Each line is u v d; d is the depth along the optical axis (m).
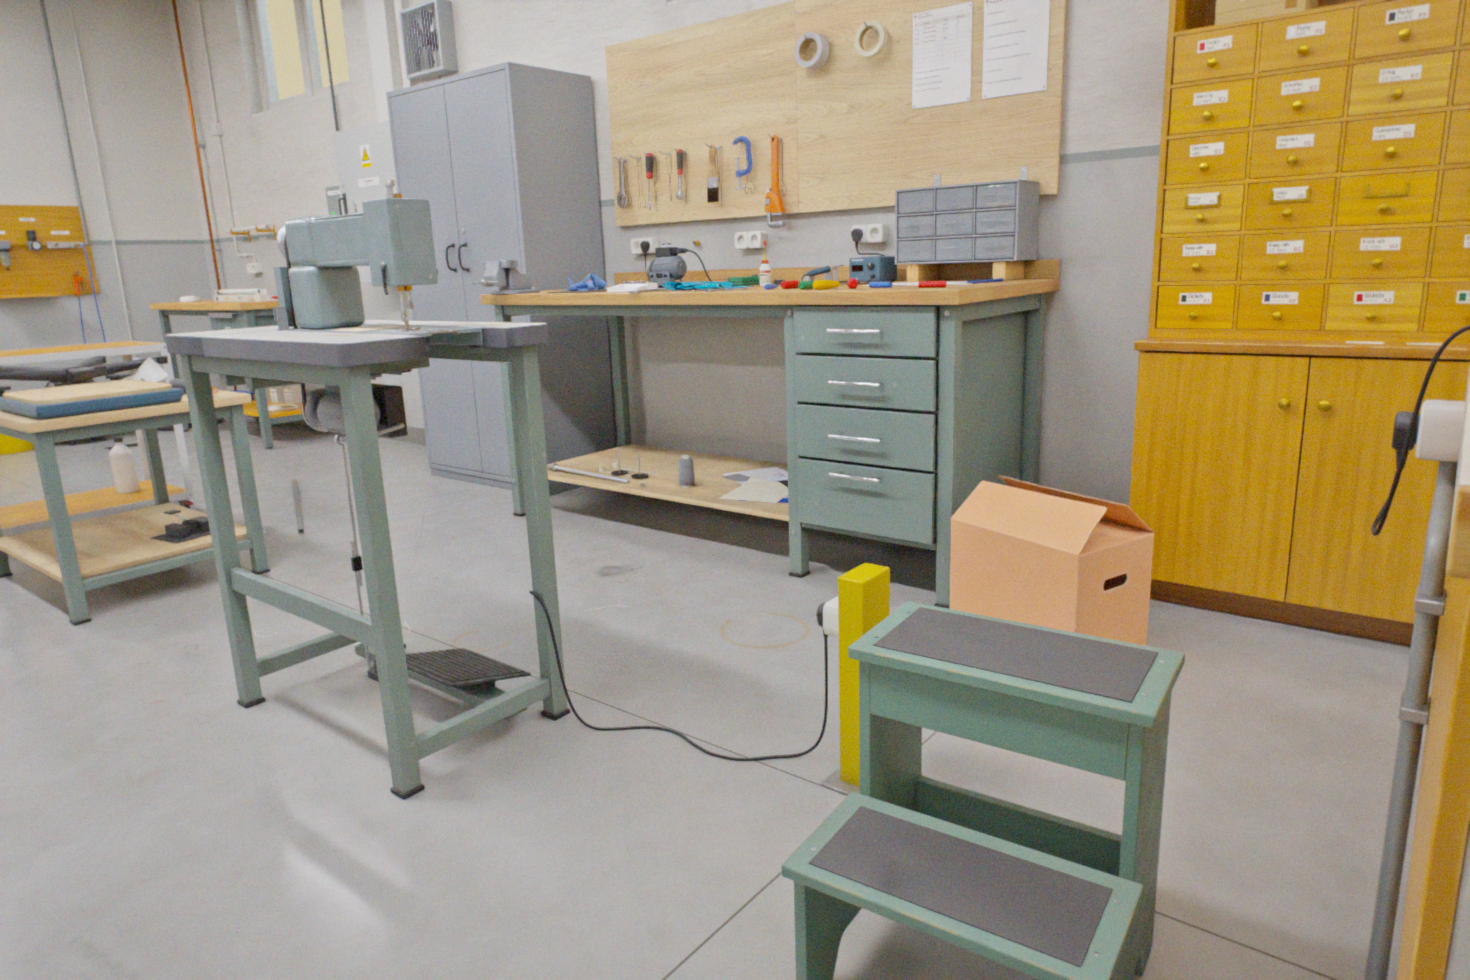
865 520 2.718
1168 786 1.733
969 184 2.871
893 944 1.362
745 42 3.486
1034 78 2.863
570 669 2.332
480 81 3.804
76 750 2.018
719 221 3.772
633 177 3.968
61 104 5.888
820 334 2.686
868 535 2.748
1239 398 2.342
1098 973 0.993
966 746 1.899
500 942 1.395
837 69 3.274
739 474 3.553
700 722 2.039
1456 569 0.350
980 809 1.425
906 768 1.441
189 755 1.979
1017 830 1.396
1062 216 2.929
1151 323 2.528
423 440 5.435
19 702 2.262
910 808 1.472
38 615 2.856
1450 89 2.049
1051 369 3.048
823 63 3.272
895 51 3.127
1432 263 2.127
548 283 3.966
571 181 4.002
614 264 4.187
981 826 1.430
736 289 2.955
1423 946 0.406
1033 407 2.991
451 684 1.962
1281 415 2.291
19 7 5.724
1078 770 1.797
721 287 3.026
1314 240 2.259
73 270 6.081
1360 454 2.205
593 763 1.888
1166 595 2.628
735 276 3.718
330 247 1.895
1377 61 2.121
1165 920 1.389
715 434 4.015
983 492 2.468
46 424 2.628
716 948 1.367
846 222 3.411
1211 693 2.084
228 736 2.055
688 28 3.635
